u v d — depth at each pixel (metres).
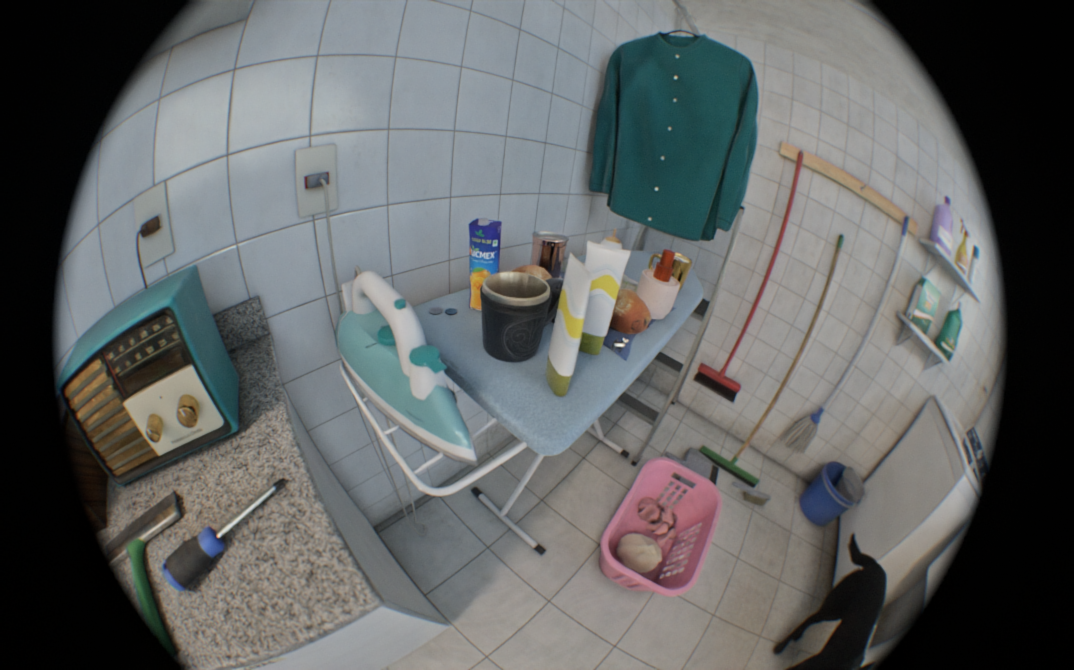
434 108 0.454
